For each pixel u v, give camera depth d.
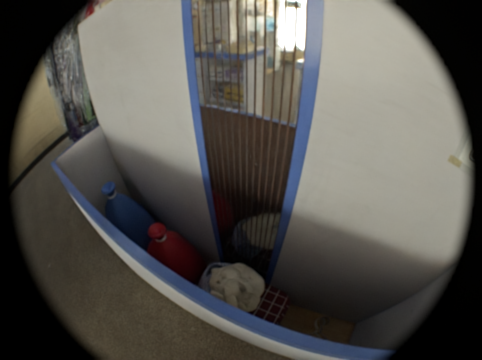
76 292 0.980
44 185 1.780
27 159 1.917
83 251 1.246
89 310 0.907
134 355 0.751
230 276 0.698
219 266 0.821
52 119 2.214
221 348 0.863
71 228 1.387
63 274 1.055
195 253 0.900
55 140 2.399
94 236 1.361
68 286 0.994
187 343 0.873
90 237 1.349
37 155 2.108
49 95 1.986
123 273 1.170
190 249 0.855
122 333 0.849
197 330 0.941
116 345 0.772
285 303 0.765
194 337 0.906
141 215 0.914
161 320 0.966
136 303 1.026
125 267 1.205
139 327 0.906
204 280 0.764
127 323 0.910
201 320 0.991
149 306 1.024
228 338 0.912
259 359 0.808
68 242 1.280
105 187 0.792
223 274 0.725
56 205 1.564
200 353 0.831
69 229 1.377
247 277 0.719
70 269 1.105
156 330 0.911
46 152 2.277
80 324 0.802
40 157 2.176
